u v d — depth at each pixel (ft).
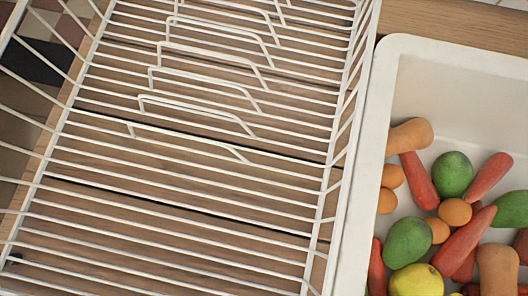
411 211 1.907
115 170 1.210
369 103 1.255
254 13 1.402
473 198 1.704
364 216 1.143
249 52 1.293
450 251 1.670
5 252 1.077
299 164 1.228
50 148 1.171
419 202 1.831
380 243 1.750
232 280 1.070
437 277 1.572
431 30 1.390
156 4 1.400
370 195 1.163
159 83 1.304
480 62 1.309
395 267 1.661
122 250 1.137
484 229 1.688
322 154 1.190
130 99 1.284
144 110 1.273
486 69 1.302
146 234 1.152
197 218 1.170
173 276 1.118
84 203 1.177
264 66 1.275
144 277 1.116
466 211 1.687
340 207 0.788
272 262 1.135
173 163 1.220
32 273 1.113
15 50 4.468
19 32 4.542
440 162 1.806
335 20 1.394
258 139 1.198
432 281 1.549
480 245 1.712
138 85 1.246
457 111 1.668
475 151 2.009
